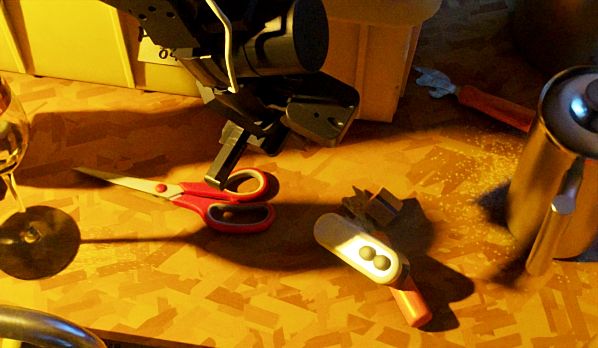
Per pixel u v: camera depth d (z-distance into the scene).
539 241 0.912
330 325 0.988
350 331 0.984
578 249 1.008
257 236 1.040
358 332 0.984
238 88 0.800
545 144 0.901
